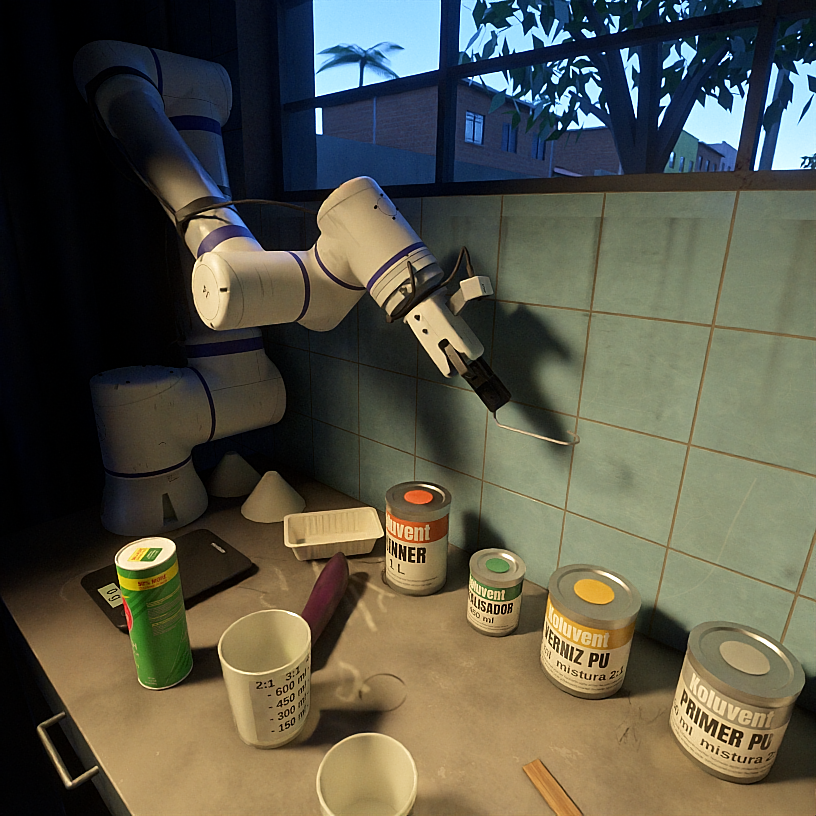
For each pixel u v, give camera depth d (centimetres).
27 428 124.2
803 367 56.1
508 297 78.0
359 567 90.0
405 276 67.5
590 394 73.0
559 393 76.1
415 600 82.2
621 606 63.4
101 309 145.0
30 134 115.8
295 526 97.3
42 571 86.1
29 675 98.8
